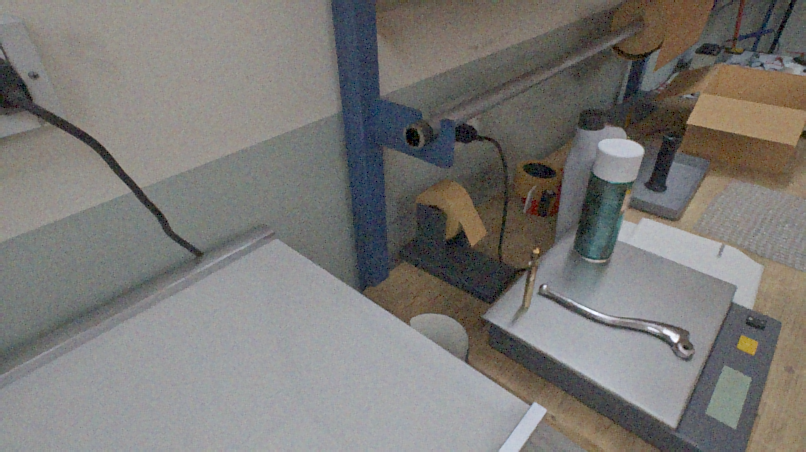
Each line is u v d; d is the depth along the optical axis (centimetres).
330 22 59.5
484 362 65.7
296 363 40.4
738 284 75.2
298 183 65.6
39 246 44.0
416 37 72.7
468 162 99.8
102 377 39.6
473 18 82.0
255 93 55.2
